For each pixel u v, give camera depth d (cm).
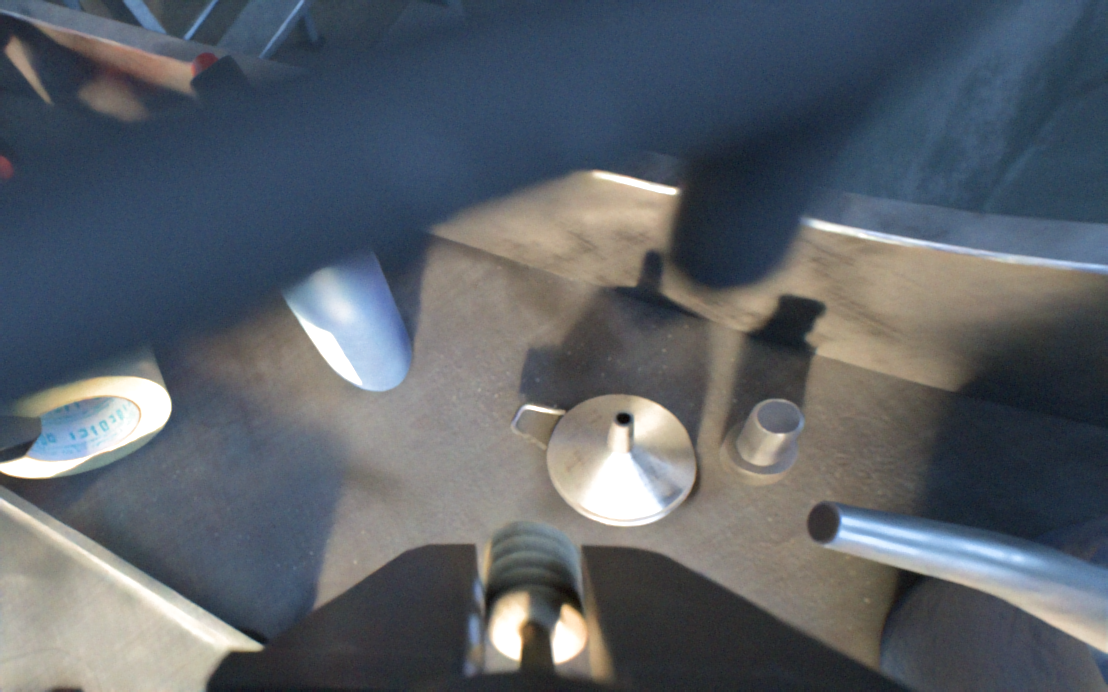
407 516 51.2
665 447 45.5
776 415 40.4
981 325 39.0
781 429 40.1
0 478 63.0
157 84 59.8
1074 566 22.3
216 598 53.6
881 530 22.1
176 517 56.6
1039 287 35.8
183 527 56.2
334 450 54.4
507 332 53.2
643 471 45.2
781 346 47.5
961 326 39.5
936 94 81.7
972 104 85.8
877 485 43.8
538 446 49.3
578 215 46.3
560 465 47.7
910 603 40.2
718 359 48.4
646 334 50.2
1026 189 92.6
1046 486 42.1
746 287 5.5
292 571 52.5
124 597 55.6
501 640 18.5
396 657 12.3
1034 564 22.0
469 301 54.9
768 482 44.9
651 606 14.9
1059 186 91.9
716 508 45.7
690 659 12.9
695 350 49.0
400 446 52.9
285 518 53.9
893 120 78.9
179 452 58.4
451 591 16.3
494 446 50.9
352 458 53.7
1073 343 38.0
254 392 58.0
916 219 36.5
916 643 37.8
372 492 52.5
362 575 50.9
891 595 42.1
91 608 56.2
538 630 17.8
